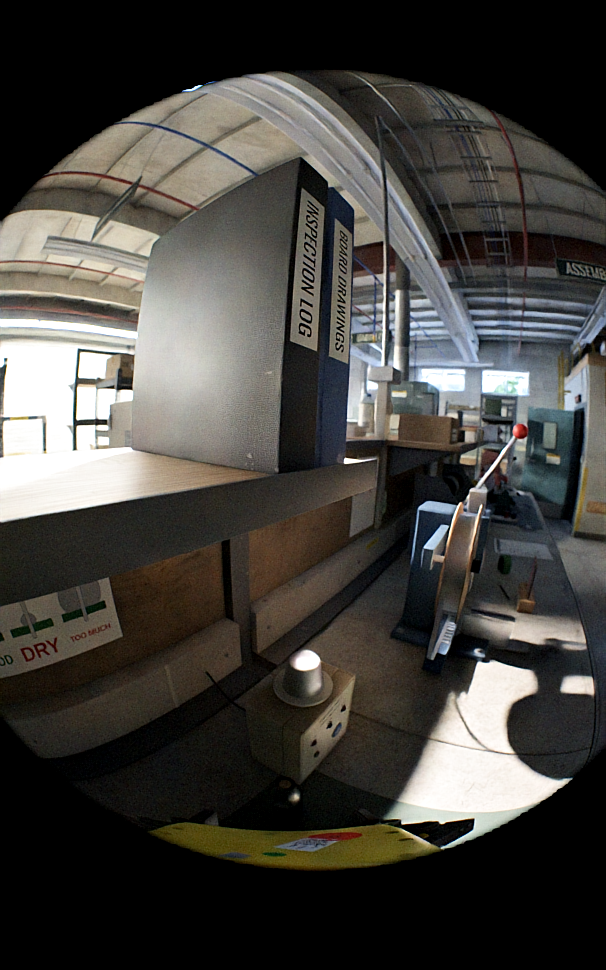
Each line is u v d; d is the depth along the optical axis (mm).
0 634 223
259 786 307
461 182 1943
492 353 6804
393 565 1154
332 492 286
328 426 294
